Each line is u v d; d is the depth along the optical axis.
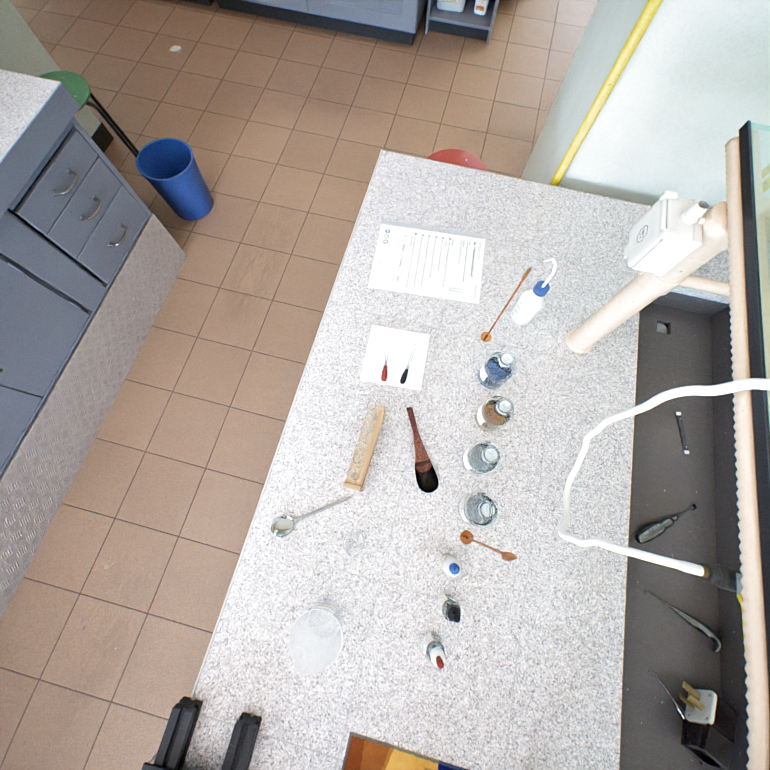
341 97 2.435
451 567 0.704
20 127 1.147
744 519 0.392
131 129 2.325
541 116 2.403
